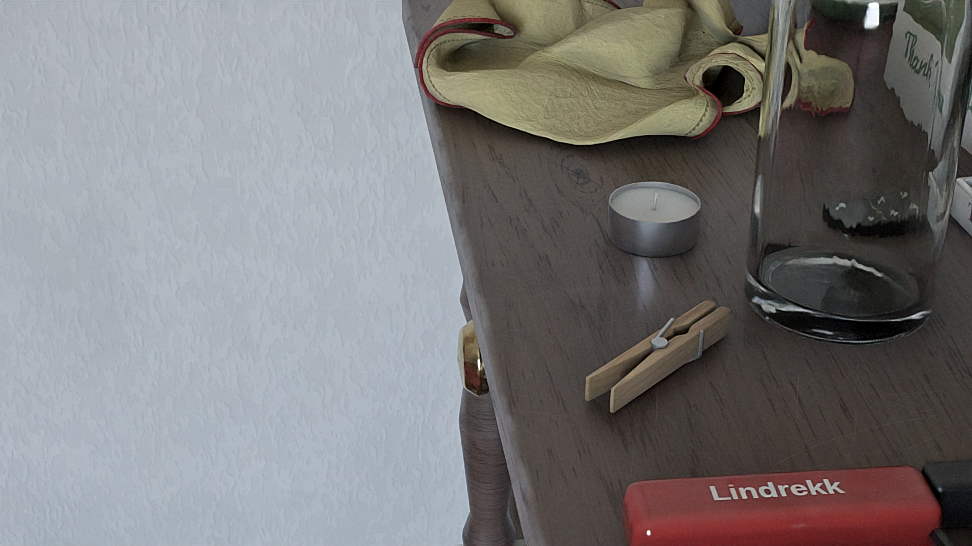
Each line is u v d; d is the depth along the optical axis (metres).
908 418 0.532
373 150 0.984
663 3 0.808
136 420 1.061
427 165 0.995
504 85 0.735
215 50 0.938
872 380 0.552
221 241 1.002
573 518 0.484
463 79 0.740
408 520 1.135
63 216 0.979
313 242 1.011
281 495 1.109
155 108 0.951
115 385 1.045
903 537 0.461
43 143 0.953
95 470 1.077
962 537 0.476
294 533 1.127
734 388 0.548
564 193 0.682
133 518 1.102
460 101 0.744
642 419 0.531
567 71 0.762
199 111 0.956
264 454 1.089
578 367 0.559
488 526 1.044
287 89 0.956
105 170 0.967
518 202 0.674
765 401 0.541
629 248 0.632
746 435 0.523
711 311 0.575
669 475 0.503
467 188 0.686
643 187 0.656
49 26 0.917
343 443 1.093
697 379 0.553
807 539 0.458
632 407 0.537
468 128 0.742
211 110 0.957
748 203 0.674
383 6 0.938
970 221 0.645
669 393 0.545
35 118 0.944
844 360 0.564
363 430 1.090
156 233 0.993
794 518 0.456
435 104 0.768
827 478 0.469
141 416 1.060
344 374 1.065
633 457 0.512
